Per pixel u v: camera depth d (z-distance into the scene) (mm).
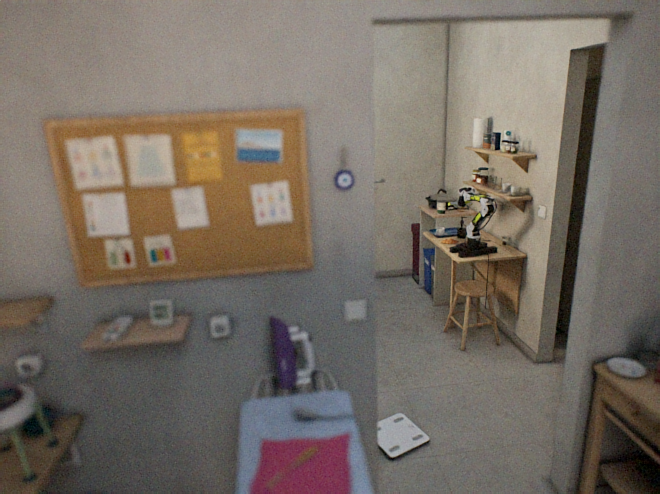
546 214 2976
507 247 3430
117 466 1763
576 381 1960
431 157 4654
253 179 1490
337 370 1759
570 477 2080
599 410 1908
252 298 1627
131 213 1473
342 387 1785
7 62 1317
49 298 1523
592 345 1876
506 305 3569
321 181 1534
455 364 3271
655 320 1878
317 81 1438
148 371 1661
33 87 1344
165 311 1521
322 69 1430
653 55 1549
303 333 1593
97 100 1376
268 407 1480
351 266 1639
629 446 2069
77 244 1480
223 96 1417
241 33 1371
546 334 3178
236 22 1360
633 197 1698
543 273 3064
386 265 4947
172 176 1452
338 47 1416
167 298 1588
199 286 1589
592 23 2423
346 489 1147
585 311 1865
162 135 1414
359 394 1804
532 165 3093
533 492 2181
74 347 1598
